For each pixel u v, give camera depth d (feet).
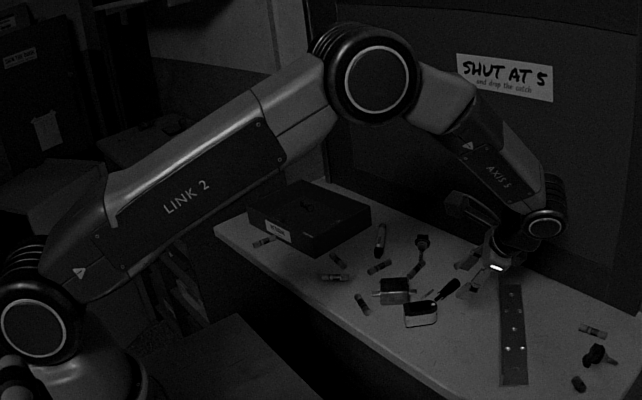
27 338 1.272
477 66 2.818
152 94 8.341
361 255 3.477
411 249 3.462
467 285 2.270
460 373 2.429
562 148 2.566
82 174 6.448
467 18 2.727
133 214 1.279
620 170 2.309
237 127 1.284
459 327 2.726
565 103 2.442
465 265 2.431
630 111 2.139
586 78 2.278
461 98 1.437
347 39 1.253
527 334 2.581
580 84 2.321
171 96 7.093
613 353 2.315
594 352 2.222
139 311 7.686
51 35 8.714
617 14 1.973
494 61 2.706
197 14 5.520
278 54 4.456
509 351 2.477
